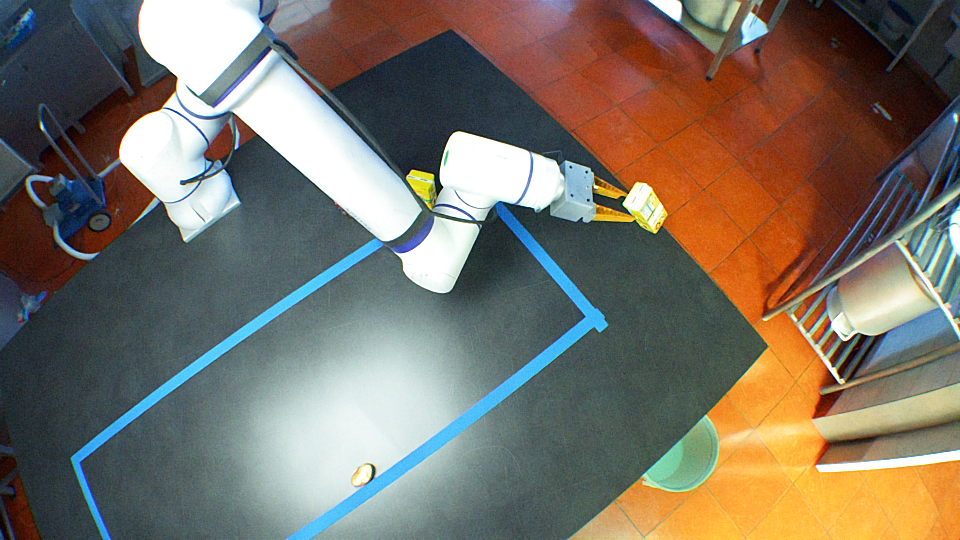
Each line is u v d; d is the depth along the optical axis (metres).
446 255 0.799
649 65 2.483
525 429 0.898
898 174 2.031
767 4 2.843
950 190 0.825
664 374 0.936
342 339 0.969
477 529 0.822
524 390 0.928
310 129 0.572
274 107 0.531
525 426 0.900
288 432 0.891
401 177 0.675
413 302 1.001
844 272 1.342
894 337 1.578
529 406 0.916
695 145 2.255
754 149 2.257
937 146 2.108
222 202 1.063
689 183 2.161
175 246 1.059
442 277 0.795
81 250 2.046
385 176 0.679
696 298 1.001
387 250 1.049
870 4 2.701
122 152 0.818
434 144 1.163
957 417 0.937
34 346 0.943
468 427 0.900
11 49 1.590
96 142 2.357
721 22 2.251
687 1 2.326
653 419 0.900
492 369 0.945
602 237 1.060
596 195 1.103
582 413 0.909
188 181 0.924
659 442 0.882
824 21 2.832
